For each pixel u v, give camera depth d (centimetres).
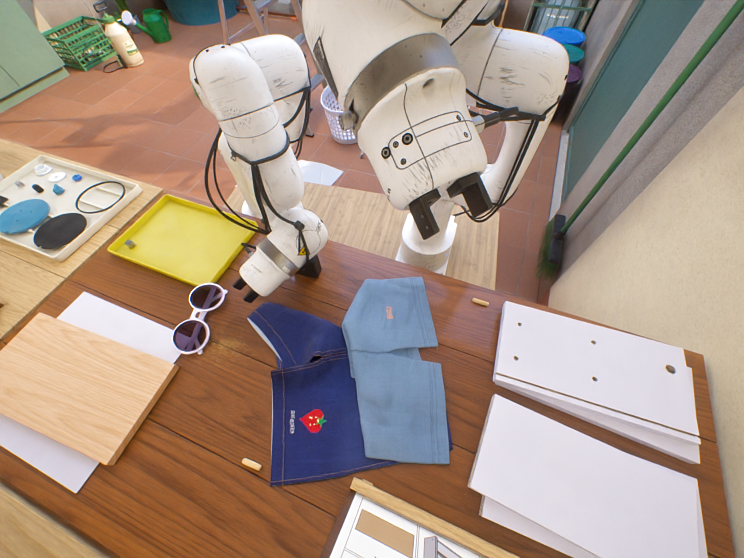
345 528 34.7
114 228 70.5
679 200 71.9
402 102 17.1
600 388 46.3
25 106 256.2
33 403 48.6
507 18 301.5
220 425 47.8
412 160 17.7
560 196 184.1
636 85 129.3
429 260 70.2
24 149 87.7
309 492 42.9
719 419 46.6
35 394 49.3
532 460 41.7
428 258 69.5
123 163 212.3
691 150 73.6
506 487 40.1
